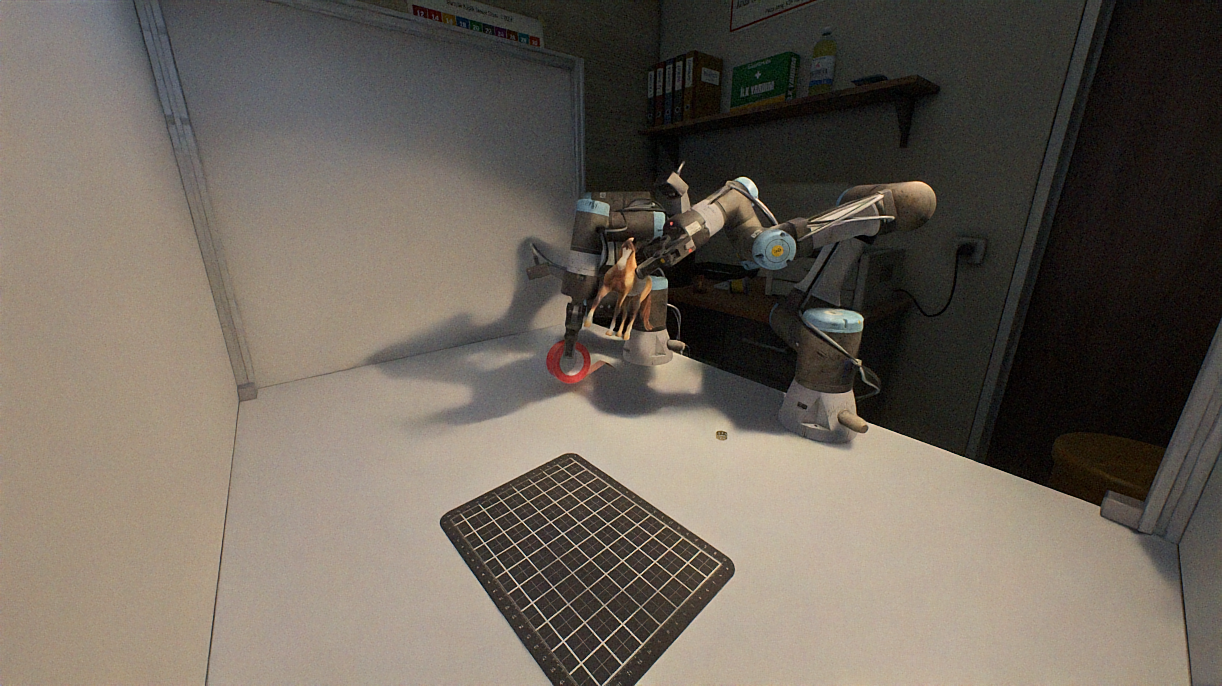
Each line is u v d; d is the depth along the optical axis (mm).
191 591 359
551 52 1117
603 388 890
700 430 725
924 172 1520
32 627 174
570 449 670
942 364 1575
